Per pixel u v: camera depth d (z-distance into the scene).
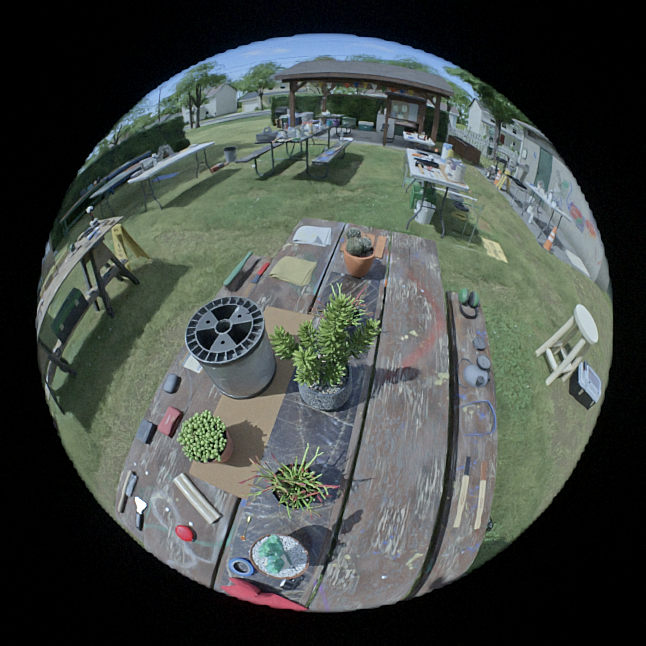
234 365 0.522
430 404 0.649
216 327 0.560
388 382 0.696
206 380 0.685
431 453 0.560
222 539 0.404
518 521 0.765
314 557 0.393
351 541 0.448
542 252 2.713
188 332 0.557
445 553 0.543
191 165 5.064
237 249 2.332
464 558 0.495
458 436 0.864
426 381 0.696
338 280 0.964
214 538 0.401
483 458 0.790
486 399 0.998
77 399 1.223
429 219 2.765
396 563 0.371
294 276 0.971
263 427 0.607
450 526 0.625
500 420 1.295
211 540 0.395
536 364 1.535
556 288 2.209
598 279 2.381
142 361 1.544
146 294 1.975
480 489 0.703
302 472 0.458
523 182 5.324
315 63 4.916
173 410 0.878
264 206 2.978
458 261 2.344
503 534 0.738
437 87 3.835
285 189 3.348
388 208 2.998
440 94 4.197
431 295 0.926
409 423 0.616
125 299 1.965
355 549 0.408
